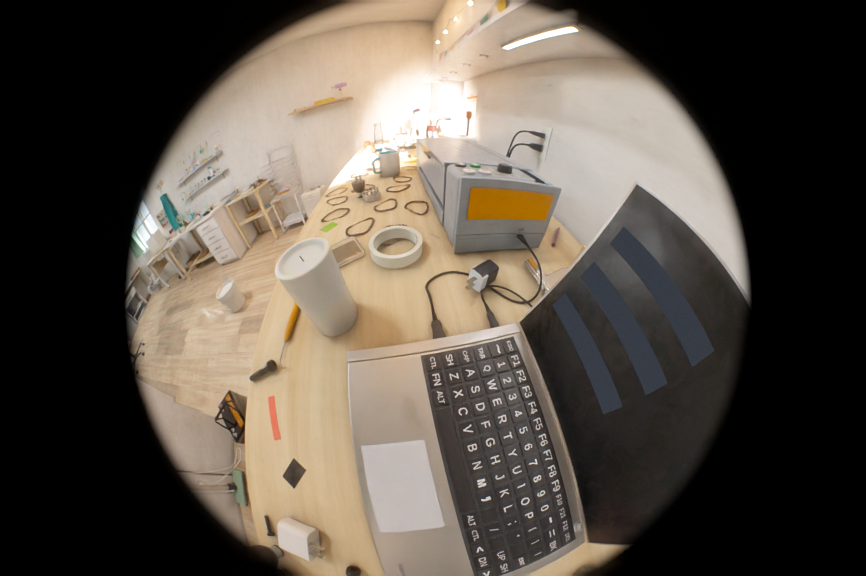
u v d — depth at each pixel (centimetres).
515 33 13.6
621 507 5.6
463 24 37.6
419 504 11.8
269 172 156.8
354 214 44.9
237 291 123.1
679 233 6.5
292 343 23.0
